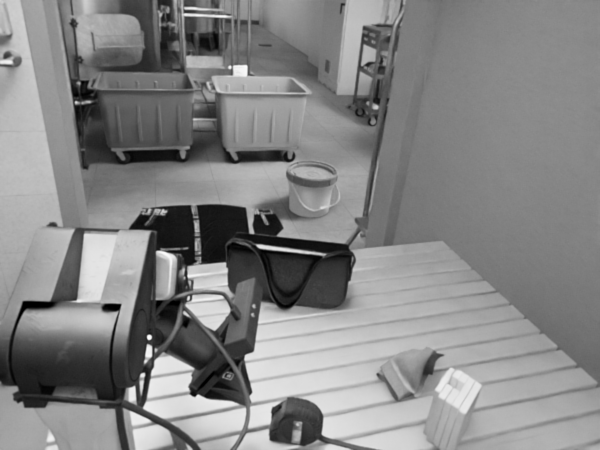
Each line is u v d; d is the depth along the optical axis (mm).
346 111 5275
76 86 4892
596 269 1031
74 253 392
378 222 1932
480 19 1329
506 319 1059
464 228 1459
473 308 1086
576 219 1070
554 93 1105
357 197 3288
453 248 1521
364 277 1161
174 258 576
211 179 3390
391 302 1081
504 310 1084
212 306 1025
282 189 3322
